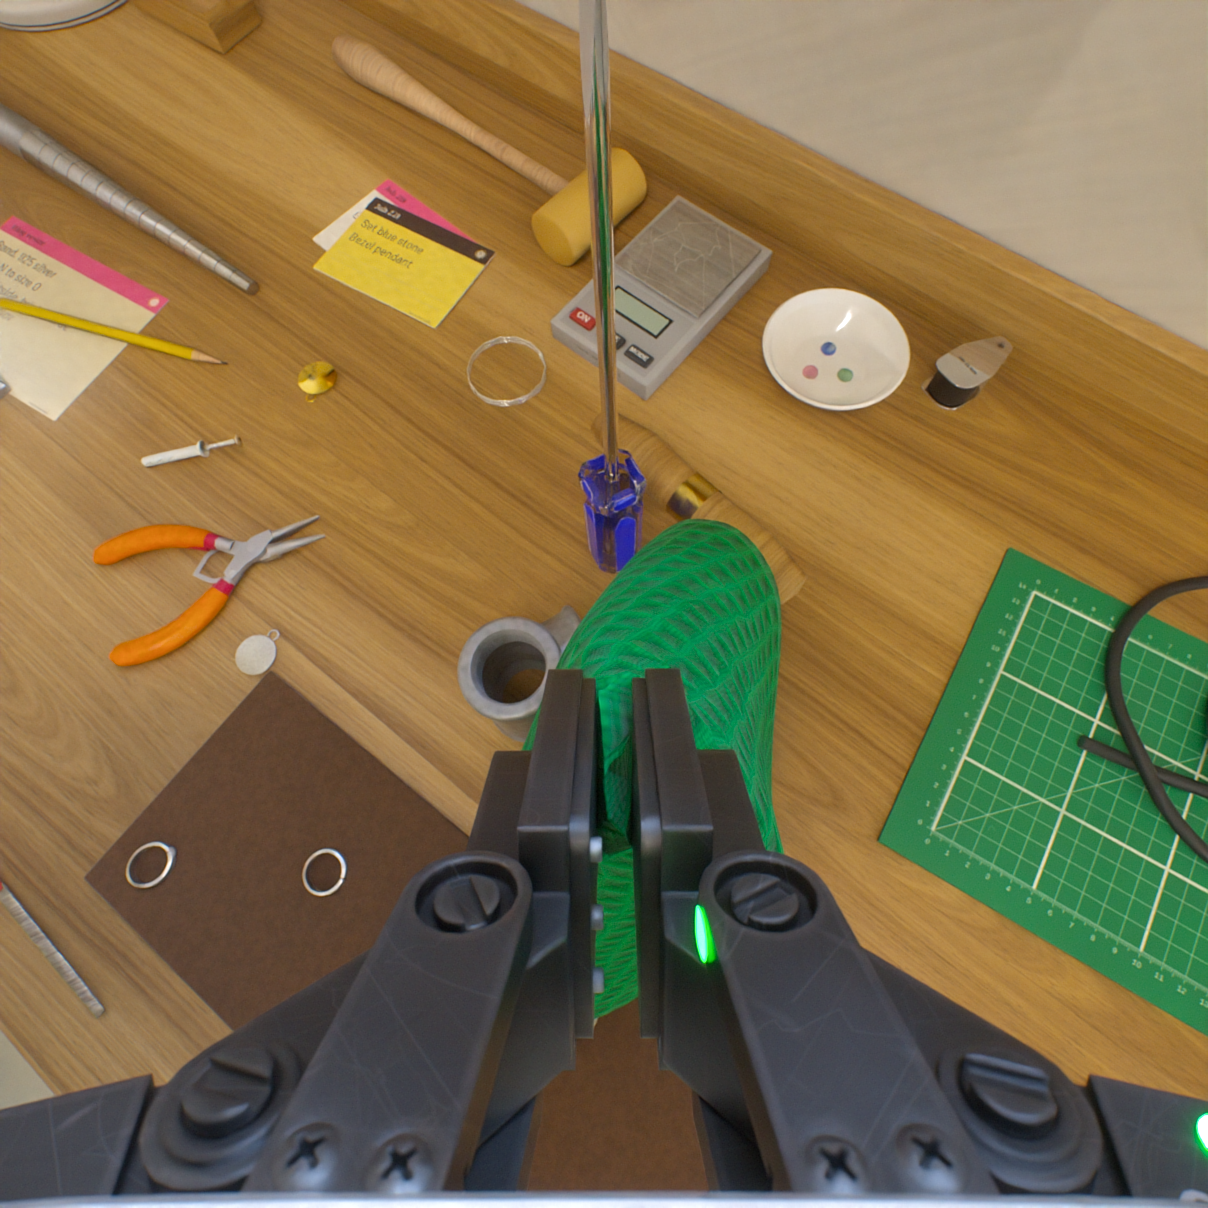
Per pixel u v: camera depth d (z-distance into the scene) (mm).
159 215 480
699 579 191
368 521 415
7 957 342
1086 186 348
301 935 338
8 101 543
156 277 481
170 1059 326
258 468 429
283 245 487
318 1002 62
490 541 408
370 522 415
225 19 540
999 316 414
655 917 76
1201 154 310
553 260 476
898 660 379
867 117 389
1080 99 322
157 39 562
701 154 459
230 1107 51
